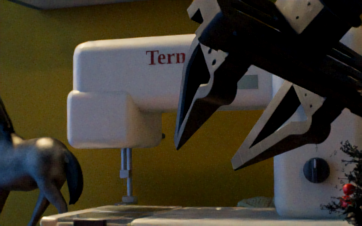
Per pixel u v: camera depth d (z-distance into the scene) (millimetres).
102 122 906
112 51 910
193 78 511
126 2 1252
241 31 481
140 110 911
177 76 880
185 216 868
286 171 819
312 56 483
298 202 813
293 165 816
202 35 455
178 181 1210
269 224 789
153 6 1236
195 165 1201
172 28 1224
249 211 919
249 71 852
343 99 513
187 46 879
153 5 1236
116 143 902
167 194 1215
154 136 953
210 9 456
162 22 1230
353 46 801
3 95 1323
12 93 1317
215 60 476
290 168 817
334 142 803
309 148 812
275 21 488
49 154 1018
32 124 1301
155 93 889
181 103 518
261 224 792
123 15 1253
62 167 1021
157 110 908
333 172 802
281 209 823
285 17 495
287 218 821
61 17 1291
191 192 1202
